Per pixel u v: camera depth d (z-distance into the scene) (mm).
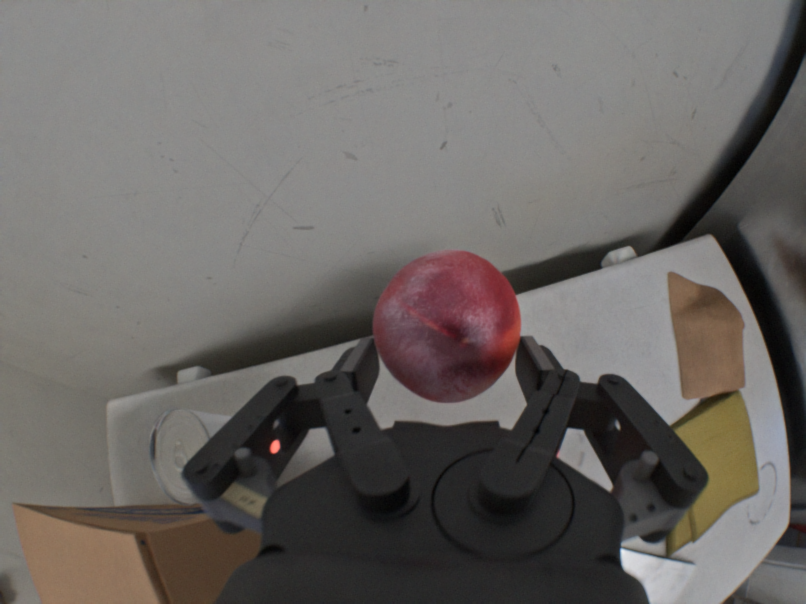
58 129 86
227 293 339
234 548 111
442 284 115
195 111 140
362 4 112
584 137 235
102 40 61
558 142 240
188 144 160
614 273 293
